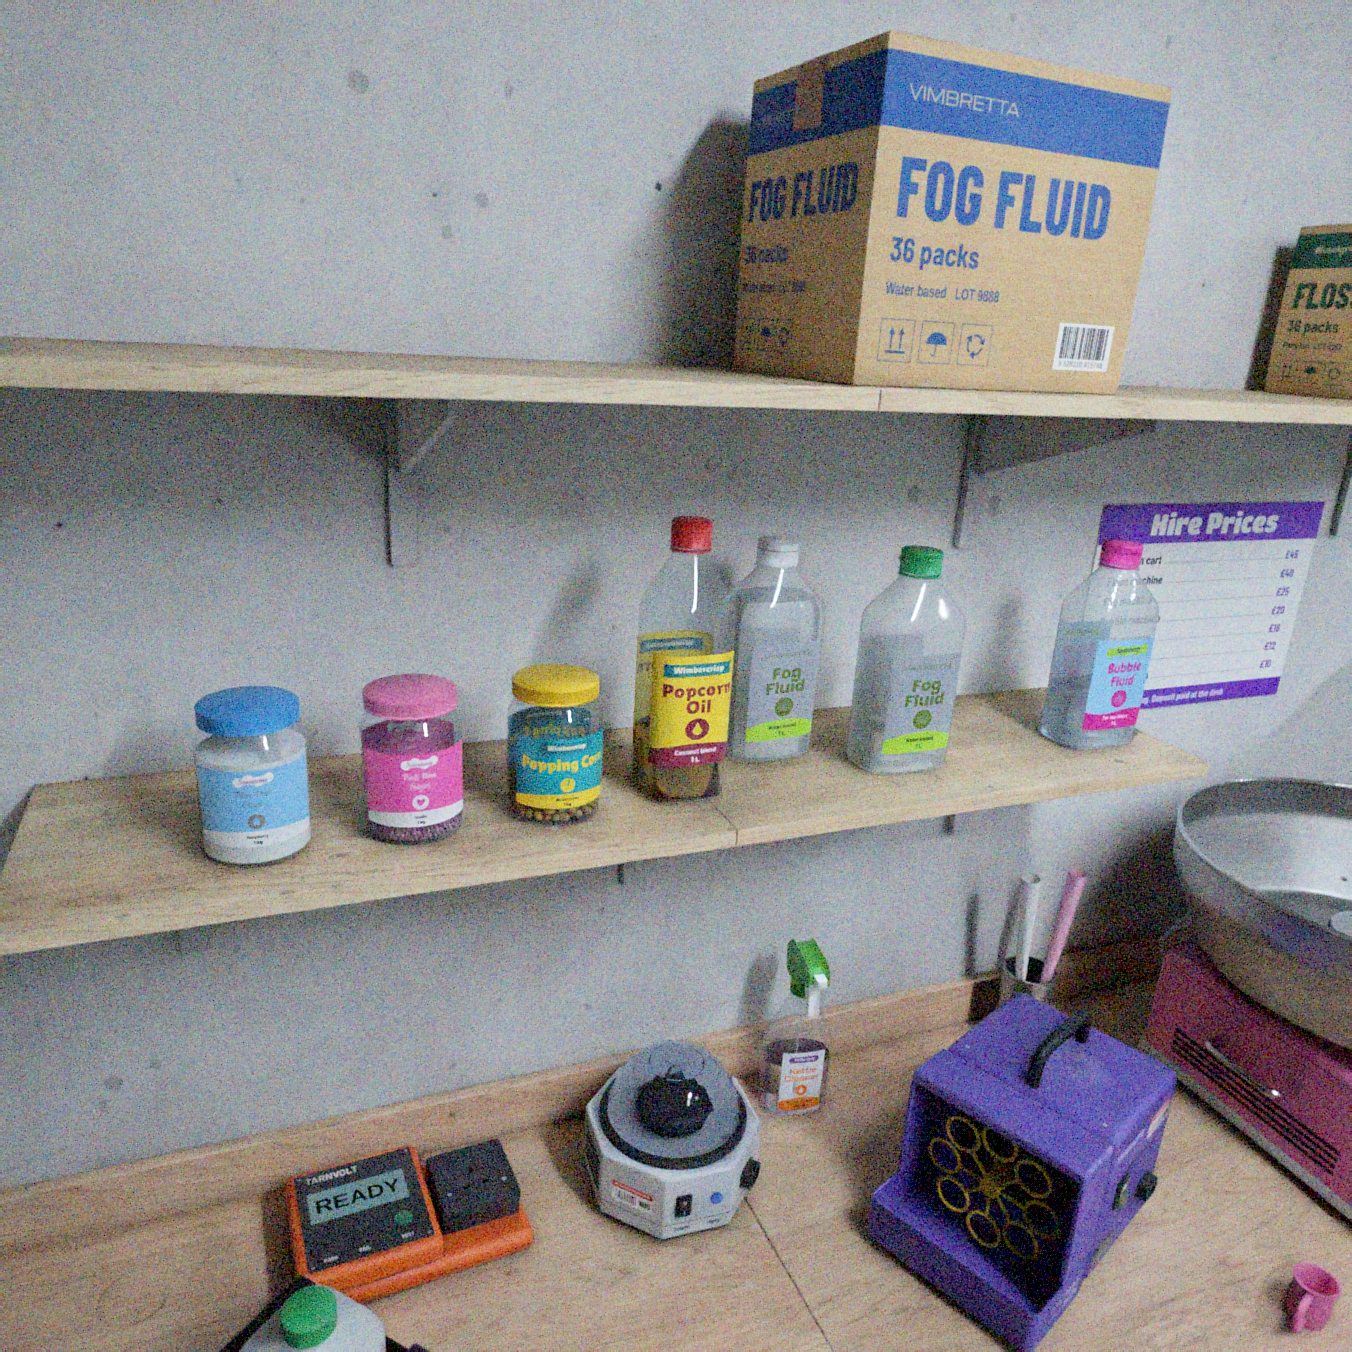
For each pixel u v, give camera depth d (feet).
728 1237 3.802
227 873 2.753
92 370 2.069
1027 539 4.369
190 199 2.869
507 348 3.318
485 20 3.005
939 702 3.579
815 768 3.640
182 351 2.555
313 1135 3.877
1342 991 3.746
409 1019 3.961
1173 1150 4.344
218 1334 3.335
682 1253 3.725
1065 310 3.049
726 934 4.423
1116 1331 3.526
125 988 3.501
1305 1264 3.632
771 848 4.369
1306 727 5.483
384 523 3.344
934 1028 5.007
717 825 3.180
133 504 3.052
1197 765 3.882
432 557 3.437
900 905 4.761
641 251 3.382
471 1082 4.162
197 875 2.735
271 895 2.664
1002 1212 3.791
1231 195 4.211
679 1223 3.729
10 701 3.093
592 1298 3.533
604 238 3.325
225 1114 3.791
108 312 2.879
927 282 2.828
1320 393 4.217
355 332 3.134
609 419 3.519
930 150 2.709
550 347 3.368
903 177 2.700
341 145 2.966
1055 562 4.468
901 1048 4.870
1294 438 4.779
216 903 2.615
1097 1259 3.660
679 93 3.272
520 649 3.658
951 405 2.859
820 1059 4.342
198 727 2.706
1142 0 3.784
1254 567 4.932
